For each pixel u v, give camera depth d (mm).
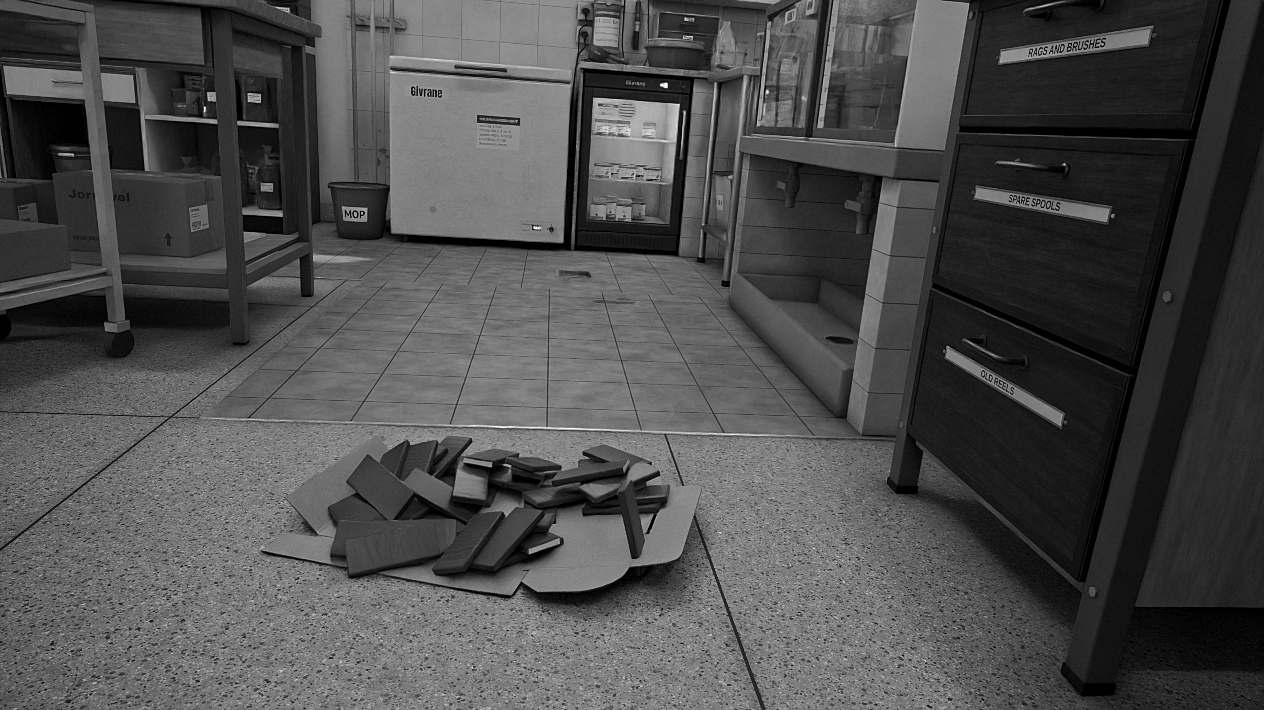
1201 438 901
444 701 889
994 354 1123
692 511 1247
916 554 1285
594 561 1145
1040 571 1261
